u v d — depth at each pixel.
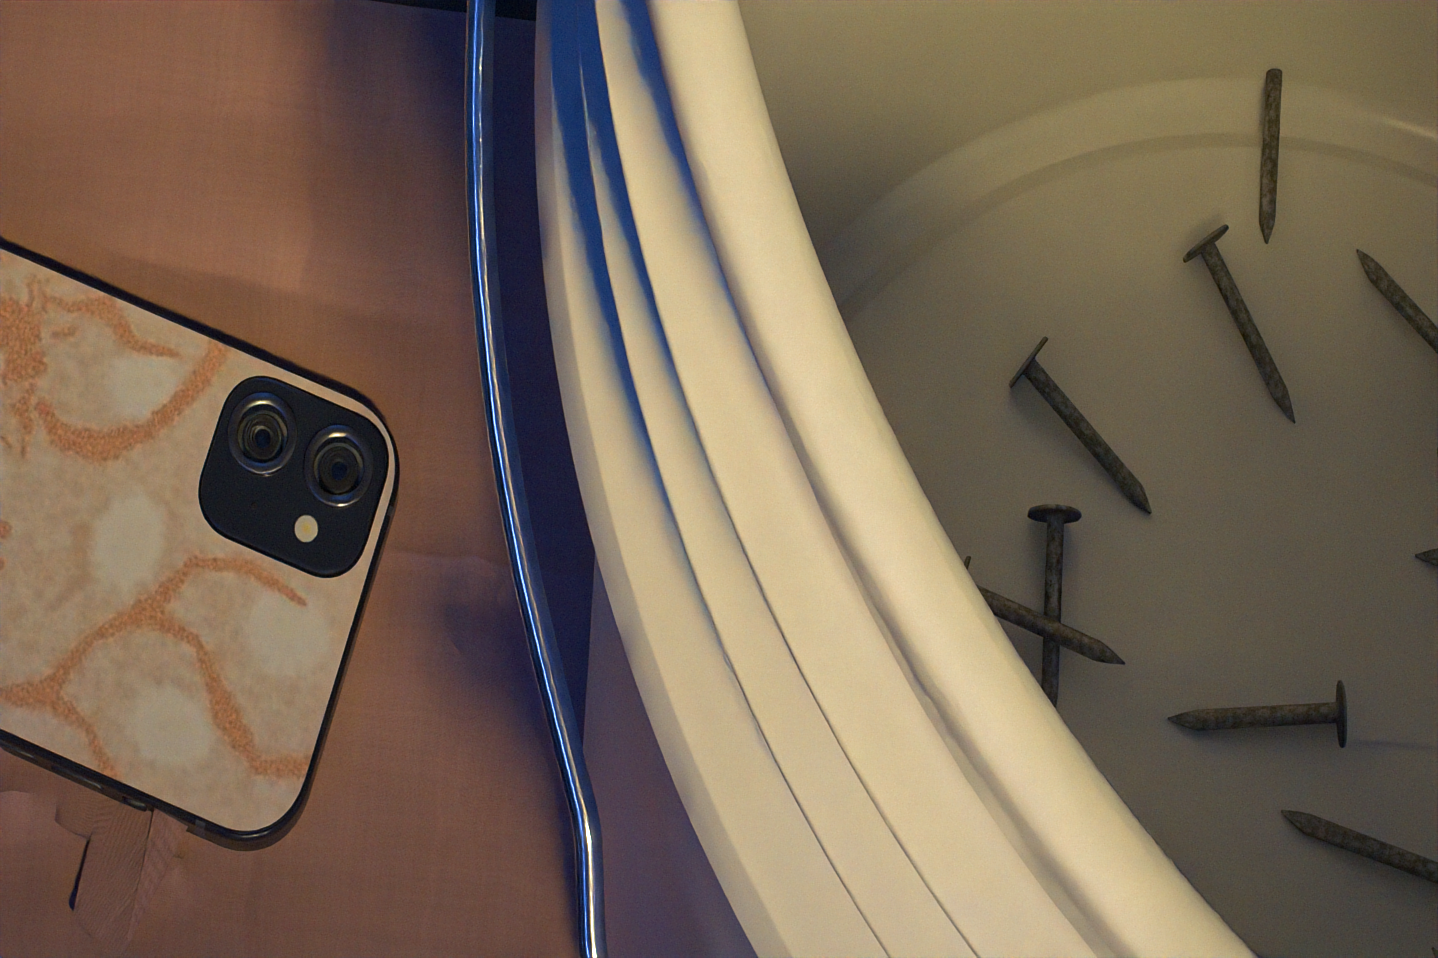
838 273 0.758
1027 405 0.750
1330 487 0.751
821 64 0.682
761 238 0.359
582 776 0.531
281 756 0.715
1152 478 0.748
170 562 0.723
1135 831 0.348
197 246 0.750
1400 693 0.741
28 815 0.714
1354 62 0.767
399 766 0.726
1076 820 0.347
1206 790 0.732
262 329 0.746
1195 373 0.755
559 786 0.727
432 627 0.734
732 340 0.391
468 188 0.528
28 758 0.714
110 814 0.715
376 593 0.734
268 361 0.737
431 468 0.742
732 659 0.413
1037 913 0.378
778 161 0.364
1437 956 0.726
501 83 0.766
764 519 0.388
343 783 0.723
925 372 0.750
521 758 0.728
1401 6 0.749
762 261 0.359
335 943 0.715
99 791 0.714
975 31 0.726
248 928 0.714
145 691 0.716
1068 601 0.740
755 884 0.437
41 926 0.710
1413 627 0.745
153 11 0.763
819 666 0.385
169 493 0.727
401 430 0.744
